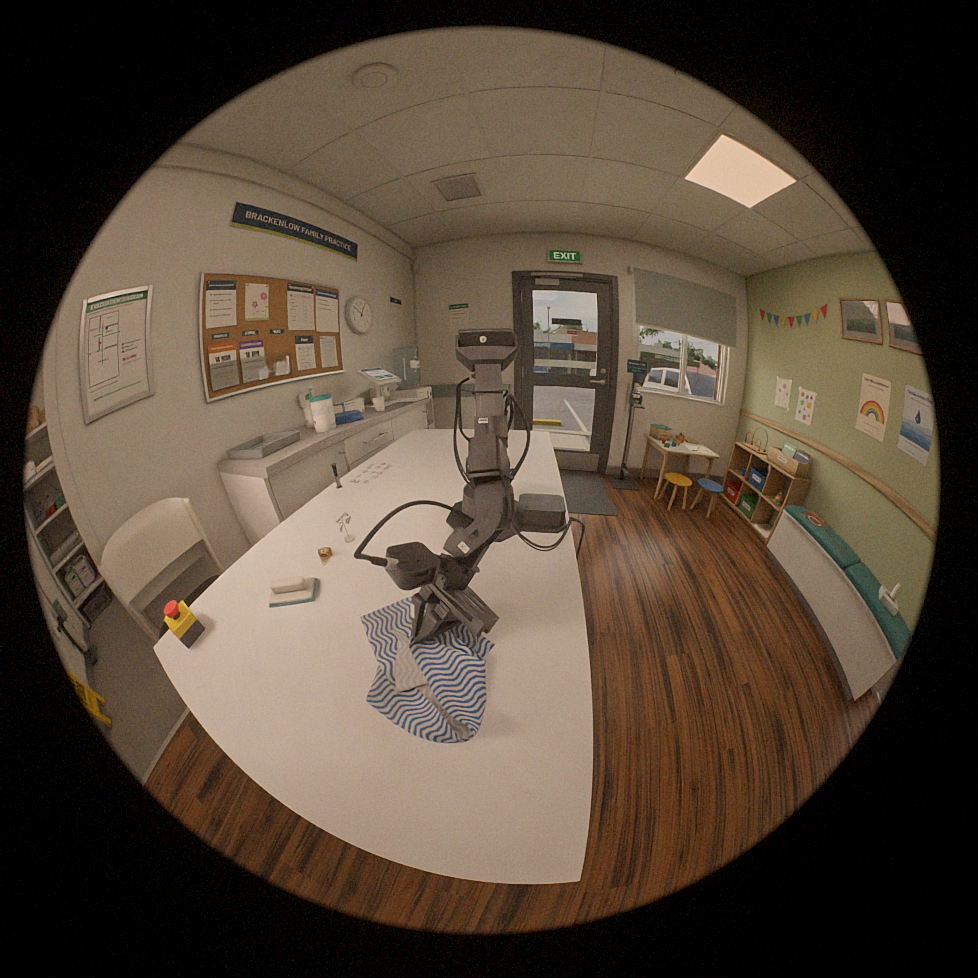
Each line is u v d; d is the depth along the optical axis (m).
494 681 0.281
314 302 1.109
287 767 0.114
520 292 2.060
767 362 1.328
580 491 2.311
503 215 1.444
